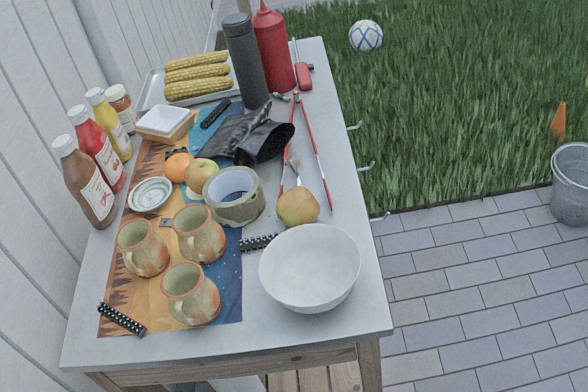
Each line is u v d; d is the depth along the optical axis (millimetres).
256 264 769
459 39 2758
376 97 2384
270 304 711
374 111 2311
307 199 771
